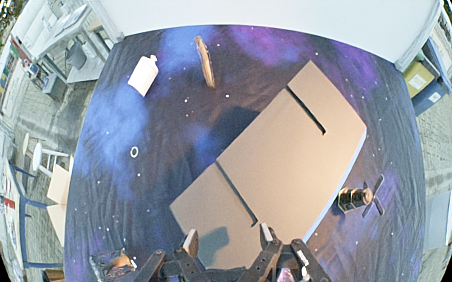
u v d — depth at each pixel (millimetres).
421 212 310
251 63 606
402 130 454
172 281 383
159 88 604
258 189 225
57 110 1723
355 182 427
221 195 226
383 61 583
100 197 478
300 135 245
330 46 618
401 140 441
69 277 354
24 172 1115
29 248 917
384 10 392
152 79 584
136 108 585
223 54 631
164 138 534
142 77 540
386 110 494
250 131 254
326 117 251
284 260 111
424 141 1070
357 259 343
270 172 231
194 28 703
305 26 625
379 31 486
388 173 413
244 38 654
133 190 482
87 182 500
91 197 479
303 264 87
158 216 451
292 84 276
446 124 995
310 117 260
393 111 489
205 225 214
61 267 949
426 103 799
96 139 559
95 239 425
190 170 492
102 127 575
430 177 893
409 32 377
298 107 261
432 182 858
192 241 142
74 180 505
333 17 542
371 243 348
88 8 911
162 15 666
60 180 975
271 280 95
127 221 448
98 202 472
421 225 289
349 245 365
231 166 239
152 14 658
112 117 585
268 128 253
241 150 245
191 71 616
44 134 1620
